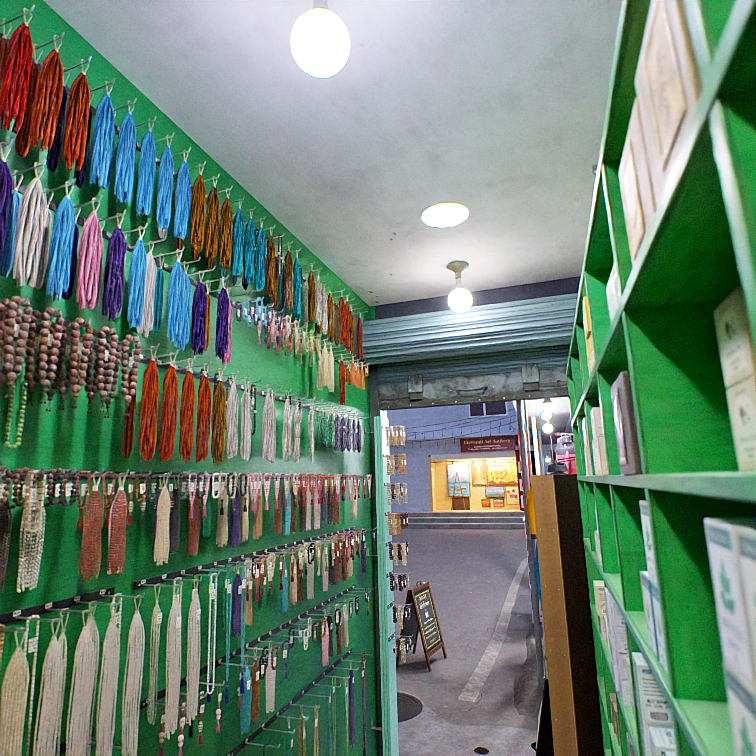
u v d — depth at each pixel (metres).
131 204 1.484
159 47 1.403
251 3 1.282
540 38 1.408
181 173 1.519
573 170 2.031
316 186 2.101
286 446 1.982
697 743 0.511
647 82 0.464
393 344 3.107
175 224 1.488
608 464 1.093
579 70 1.523
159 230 1.518
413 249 2.702
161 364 1.524
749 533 0.342
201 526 1.612
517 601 7.024
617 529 1.063
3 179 0.989
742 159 0.302
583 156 1.942
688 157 0.374
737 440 0.531
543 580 2.335
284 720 2.011
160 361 1.536
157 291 1.475
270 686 1.834
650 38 0.440
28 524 0.970
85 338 1.146
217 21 1.329
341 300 2.711
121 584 1.323
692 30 0.340
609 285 0.877
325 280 2.845
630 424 0.733
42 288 1.186
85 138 1.188
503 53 1.457
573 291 3.115
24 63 1.049
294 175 2.021
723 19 0.321
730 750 0.494
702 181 0.407
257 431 2.028
